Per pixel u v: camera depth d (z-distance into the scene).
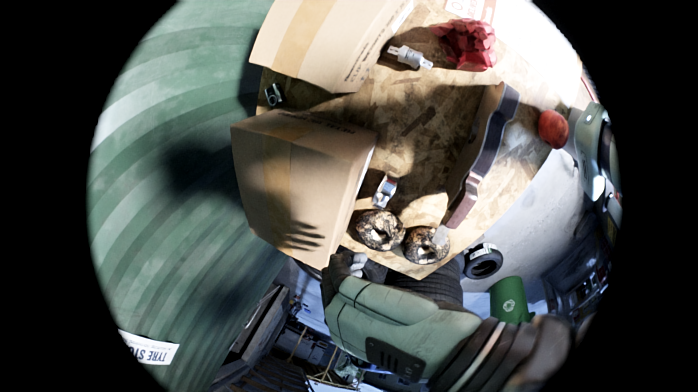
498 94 0.130
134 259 0.137
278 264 1.568
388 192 0.267
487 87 0.159
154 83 0.085
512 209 0.937
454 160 0.259
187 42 0.091
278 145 0.186
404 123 0.254
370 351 0.077
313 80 0.164
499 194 0.255
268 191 0.242
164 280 0.252
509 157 0.210
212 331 0.586
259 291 1.281
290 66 0.157
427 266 0.440
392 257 0.460
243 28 0.183
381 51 0.184
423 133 0.253
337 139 0.209
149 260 0.197
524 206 0.874
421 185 0.310
